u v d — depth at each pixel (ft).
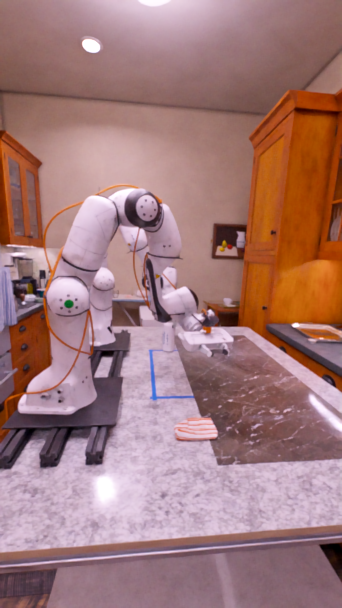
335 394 3.400
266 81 8.310
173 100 9.496
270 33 6.537
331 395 3.371
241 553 3.455
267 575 3.225
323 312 6.473
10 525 1.646
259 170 7.102
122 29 6.567
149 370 3.921
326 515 1.779
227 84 8.518
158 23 6.362
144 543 1.590
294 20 6.160
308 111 5.452
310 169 5.708
